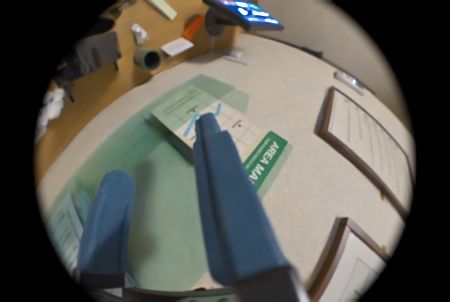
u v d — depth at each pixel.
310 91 0.290
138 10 0.139
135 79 0.267
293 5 0.719
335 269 0.094
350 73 0.887
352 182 0.165
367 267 0.088
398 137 0.251
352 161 0.181
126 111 0.234
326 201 0.151
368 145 0.196
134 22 0.156
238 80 0.288
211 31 0.324
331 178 0.168
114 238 0.053
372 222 0.128
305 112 0.240
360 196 0.152
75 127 0.192
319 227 0.135
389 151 0.195
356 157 0.171
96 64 0.111
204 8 0.239
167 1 0.162
